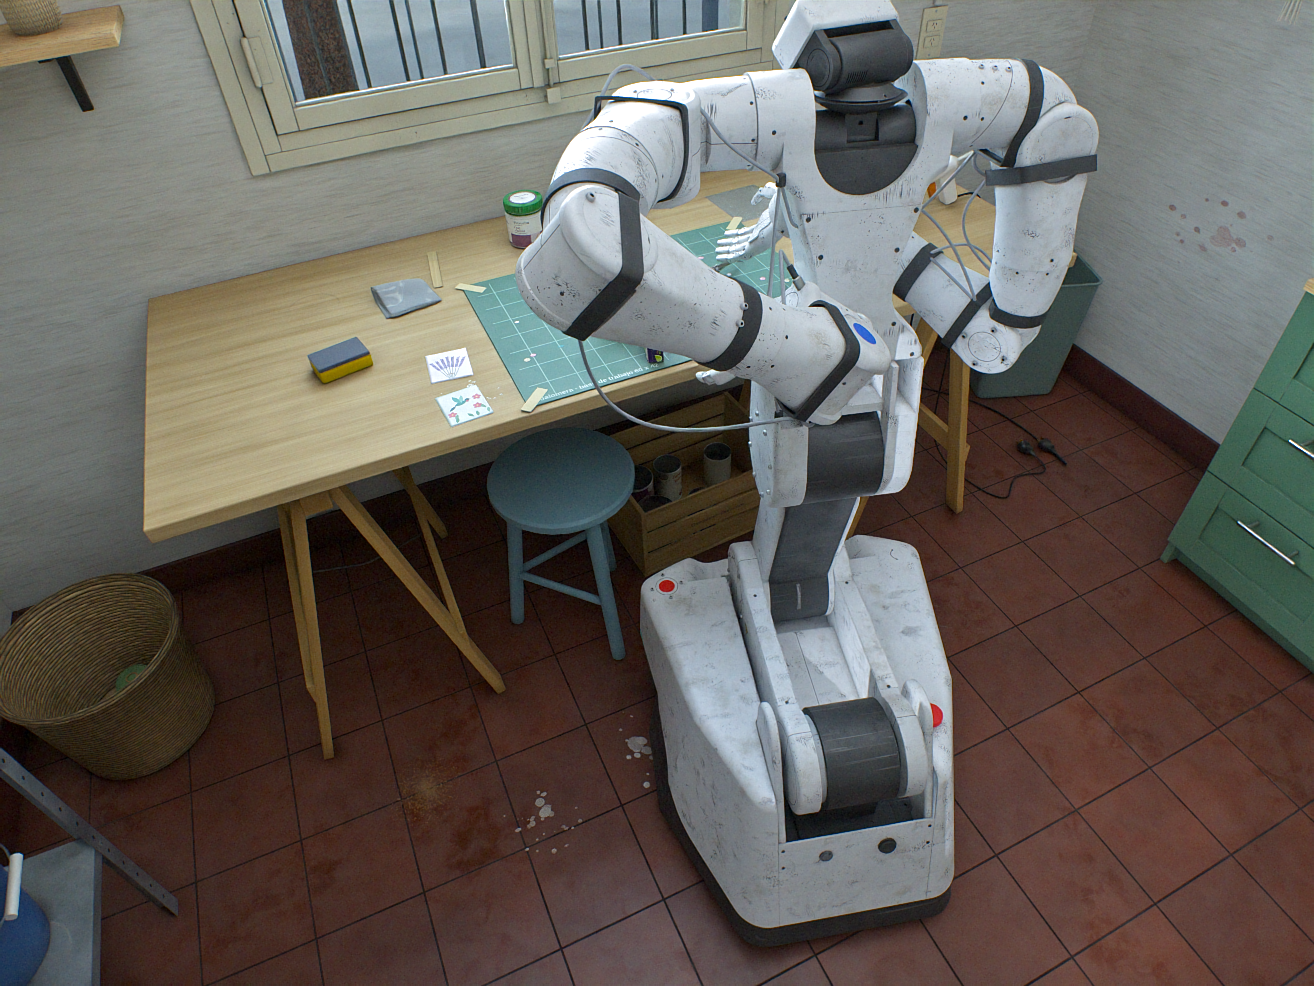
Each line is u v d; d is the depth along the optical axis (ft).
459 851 5.156
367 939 4.784
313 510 4.183
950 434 6.545
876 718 4.050
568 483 5.388
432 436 4.121
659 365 4.486
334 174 5.292
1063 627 6.257
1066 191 3.108
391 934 4.803
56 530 5.988
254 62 4.640
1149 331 7.555
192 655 5.625
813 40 2.794
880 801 4.465
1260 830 5.069
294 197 5.275
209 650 6.329
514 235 5.463
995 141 3.021
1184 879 4.877
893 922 4.579
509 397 4.334
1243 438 5.640
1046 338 7.805
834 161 2.957
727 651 4.715
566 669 6.123
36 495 5.758
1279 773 5.337
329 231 5.505
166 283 5.264
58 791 5.495
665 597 5.013
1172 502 7.182
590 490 5.334
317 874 5.067
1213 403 7.177
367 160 5.325
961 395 6.091
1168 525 6.985
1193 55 6.367
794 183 2.958
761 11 5.736
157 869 5.102
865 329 2.736
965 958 4.618
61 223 4.794
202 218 5.117
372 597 6.673
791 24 2.832
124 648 5.972
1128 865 4.954
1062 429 7.938
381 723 5.833
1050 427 7.965
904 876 4.392
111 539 6.229
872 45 2.810
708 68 5.868
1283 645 6.039
